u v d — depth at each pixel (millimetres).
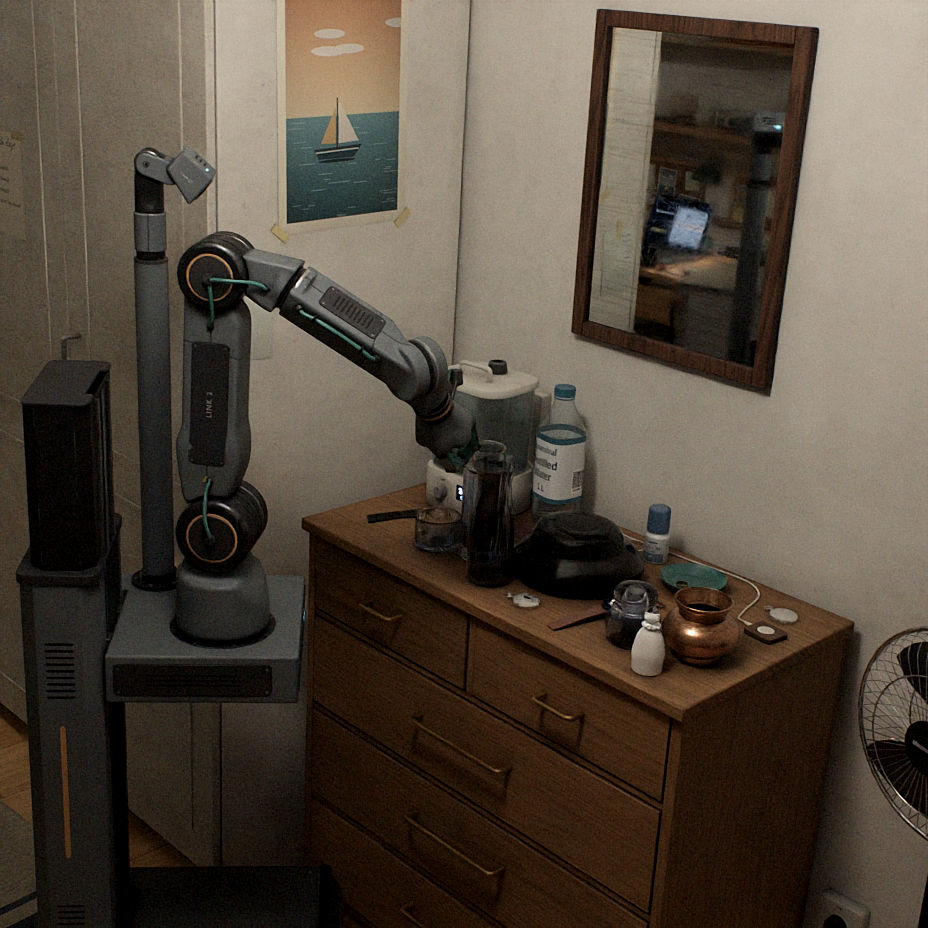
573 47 2550
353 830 2727
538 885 2358
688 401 2520
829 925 2457
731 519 2503
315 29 2465
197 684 2138
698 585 2423
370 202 2660
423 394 2035
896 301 2186
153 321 2192
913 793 2066
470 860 2427
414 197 2736
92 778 2172
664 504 2608
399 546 2522
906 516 2248
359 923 2798
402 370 2012
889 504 2266
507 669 2306
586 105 2555
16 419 3109
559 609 2314
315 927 2461
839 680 2369
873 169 2170
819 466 2347
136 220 2146
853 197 2204
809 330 2309
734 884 2308
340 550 2576
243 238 2051
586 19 2516
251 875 2587
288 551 2765
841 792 2448
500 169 2742
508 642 2291
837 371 2286
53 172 2772
